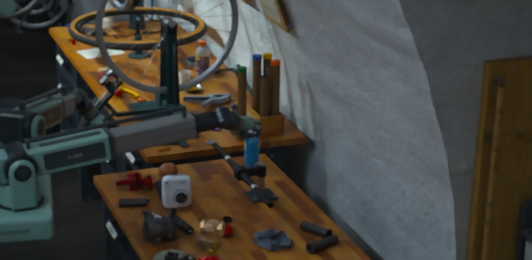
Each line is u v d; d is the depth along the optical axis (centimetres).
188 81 513.0
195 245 395.0
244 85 479.2
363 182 453.9
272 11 481.9
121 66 578.2
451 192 385.0
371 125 431.5
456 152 378.5
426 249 415.4
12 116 384.0
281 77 522.2
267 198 404.5
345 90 446.5
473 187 384.9
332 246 396.2
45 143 361.0
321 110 479.1
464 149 379.2
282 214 419.5
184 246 394.1
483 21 363.9
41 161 358.0
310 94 490.6
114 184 441.8
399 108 401.2
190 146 479.7
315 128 493.4
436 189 396.0
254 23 535.0
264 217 416.8
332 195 490.0
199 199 430.4
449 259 400.0
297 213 420.5
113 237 424.0
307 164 510.9
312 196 509.5
